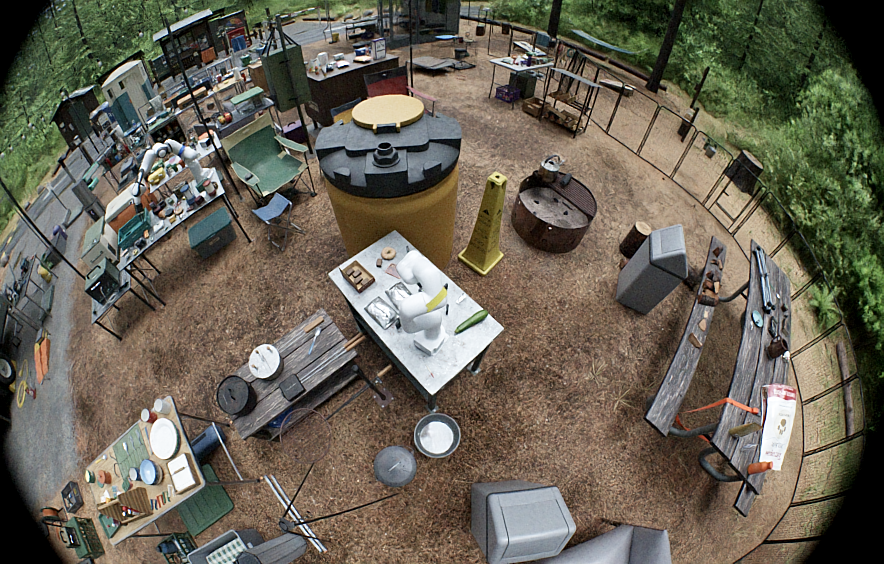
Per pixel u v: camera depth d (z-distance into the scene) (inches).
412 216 72.41
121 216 85.86
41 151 229.15
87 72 266.35
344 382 74.21
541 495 42.41
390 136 67.05
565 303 96.05
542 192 118.75
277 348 67.15
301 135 148.81
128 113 190.64
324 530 55.85
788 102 189.51
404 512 60.43
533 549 34.28
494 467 67.54
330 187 72.84
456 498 62.82
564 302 96.27
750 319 57.76
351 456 68.61
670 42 198.29
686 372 62.85
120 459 36.06
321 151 67.05
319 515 58.22
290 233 112.69
